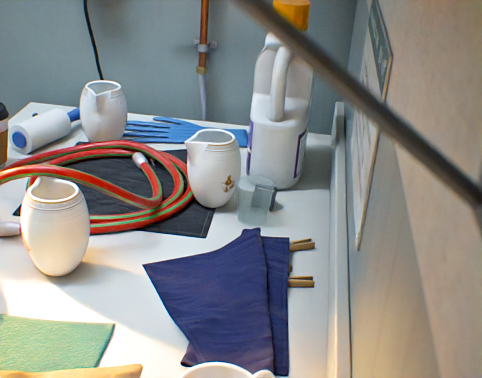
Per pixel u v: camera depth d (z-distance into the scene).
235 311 0.798
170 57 1.368
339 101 1.364
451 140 0.324
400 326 0.402
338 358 0.643
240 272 0.857
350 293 0.731
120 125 1.178
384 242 0.513
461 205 0.289
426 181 0.374
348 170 0.978
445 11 0.378
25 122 1.153
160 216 0.978
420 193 0.388
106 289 0.833
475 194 0.235
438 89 0.371
